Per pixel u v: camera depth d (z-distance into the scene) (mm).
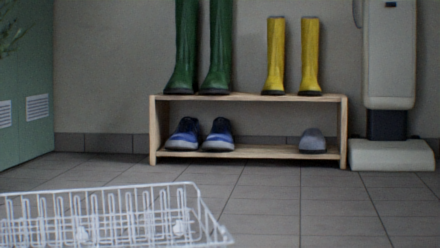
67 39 2885
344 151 2518
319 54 2781
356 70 2771
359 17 2750
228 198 2020
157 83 2862
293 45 2789
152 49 2851
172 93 2604
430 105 2751
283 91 2552
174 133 2669
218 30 2671
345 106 2503
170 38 2839
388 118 2625
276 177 2361
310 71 2627
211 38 2694
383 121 2628
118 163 2642
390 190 2123
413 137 2677
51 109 2869
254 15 2794
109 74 2880
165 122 2787
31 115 2636
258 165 2613
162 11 2832
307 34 2636
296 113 2813
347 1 2748
